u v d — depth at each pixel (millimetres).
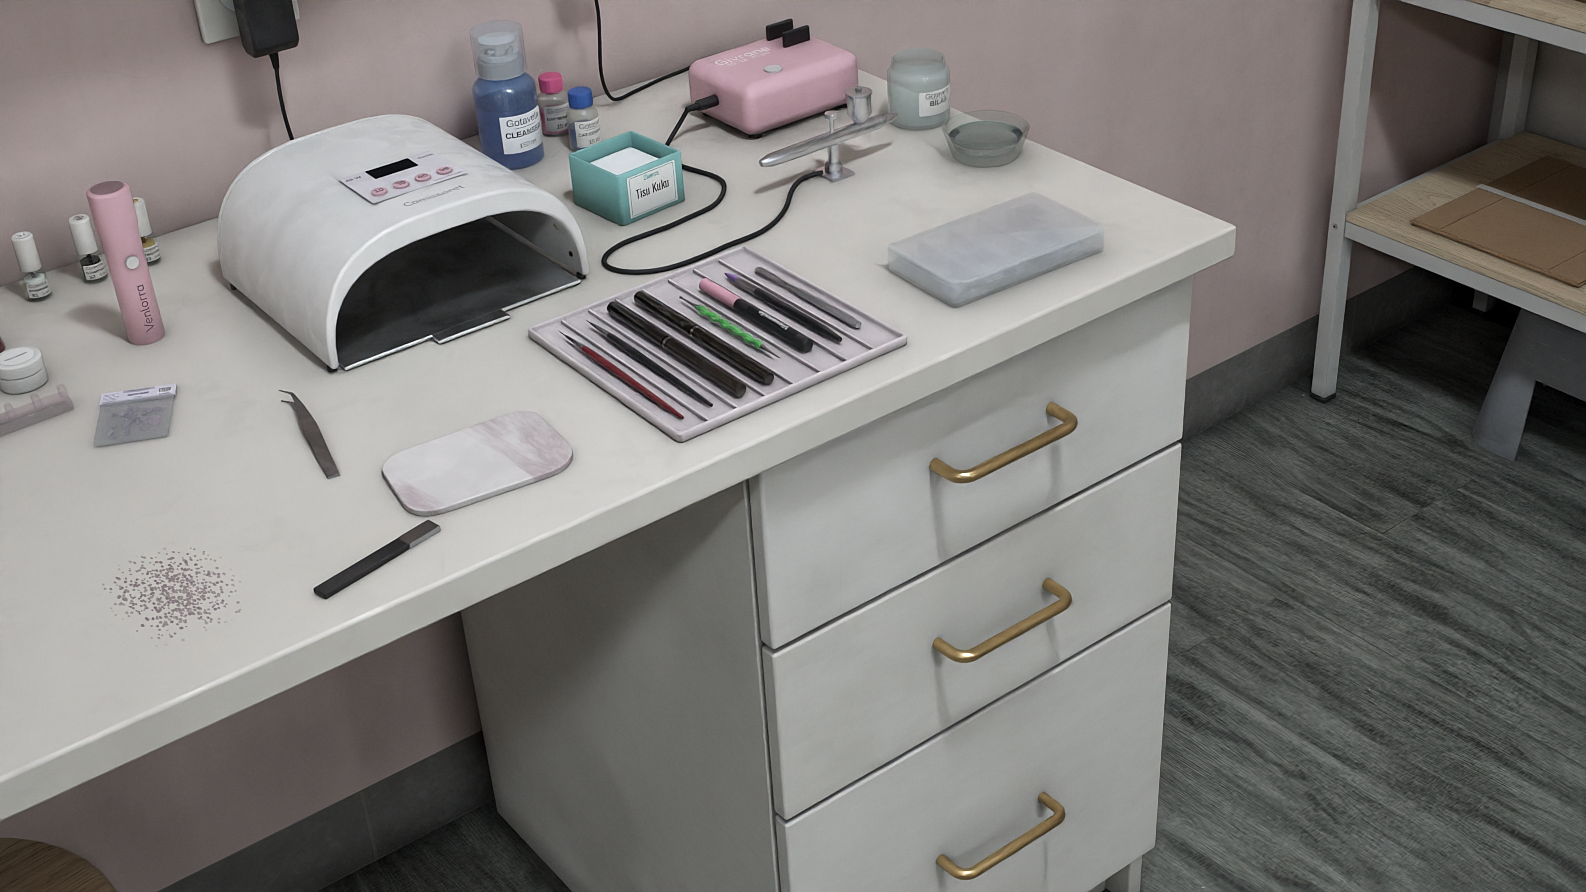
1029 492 1502
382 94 1658
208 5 1521
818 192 1585
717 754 1532
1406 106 2640
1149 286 1455
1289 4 2388
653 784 1668
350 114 1646
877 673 1474
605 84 1746
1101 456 1542
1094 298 1419
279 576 1154
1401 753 2074
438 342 1392
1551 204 2506
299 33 1588
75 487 1252
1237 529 2446
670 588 1488
